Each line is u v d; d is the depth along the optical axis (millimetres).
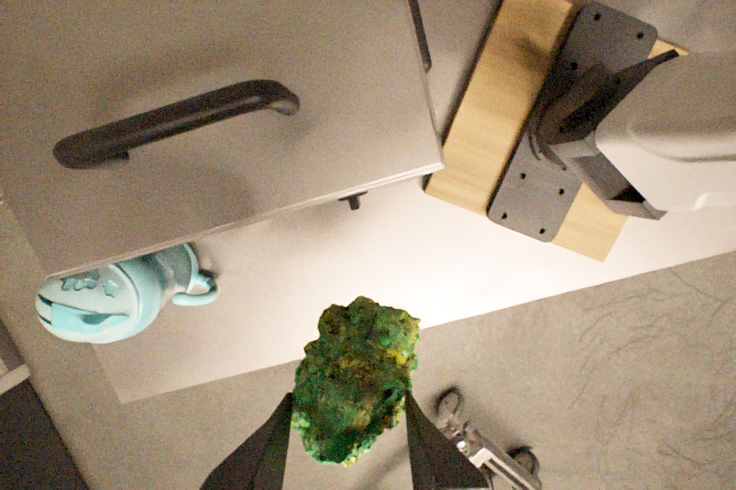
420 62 161
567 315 1324
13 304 1354
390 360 231
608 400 1401
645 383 1381
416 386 1403
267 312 415
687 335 1333
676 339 1337
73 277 275
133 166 167
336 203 384
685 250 389
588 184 246
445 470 160
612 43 319
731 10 336
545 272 397
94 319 272
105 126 129
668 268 1275
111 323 285
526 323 1334
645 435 1434
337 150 164
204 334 423
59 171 168
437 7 340
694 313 1312
